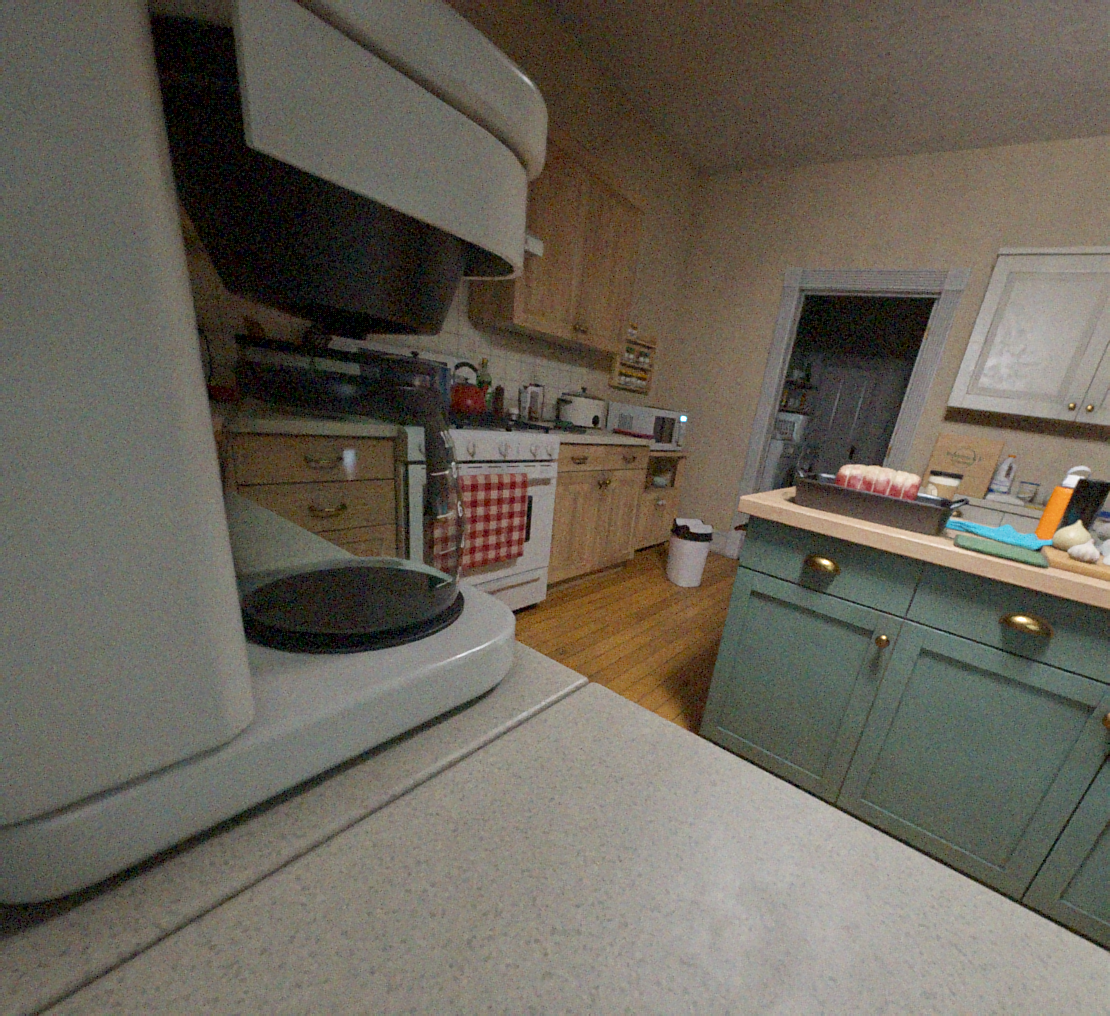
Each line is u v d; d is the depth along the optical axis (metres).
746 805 0.275
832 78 2.381
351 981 0.169
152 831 0.188
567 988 0.177
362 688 0.251
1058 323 2.482
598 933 0.197
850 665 1.327
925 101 2.435
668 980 0.185
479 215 0.219
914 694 1.253
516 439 2.045
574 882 0.216
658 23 2.216
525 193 0.247
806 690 1.413
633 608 2.789
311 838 0.217
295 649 0.271
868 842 0.263
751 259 3.516
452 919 0.194
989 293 2.602
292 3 0.150
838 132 2.800
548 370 2.952
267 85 0.151
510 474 1.996
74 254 0.131
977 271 2.852
